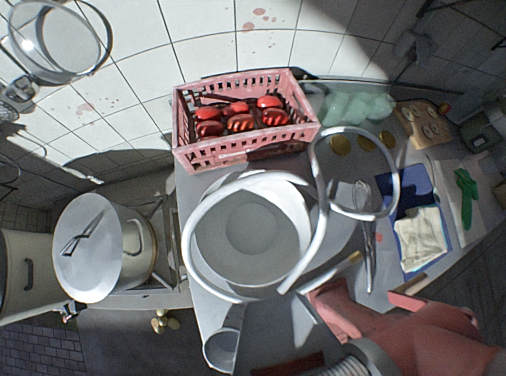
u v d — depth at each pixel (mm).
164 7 218
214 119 422
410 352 85
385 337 113
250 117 400
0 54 144
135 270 395
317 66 432
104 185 841
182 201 392
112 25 211
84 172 646
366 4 241
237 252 351
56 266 307
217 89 393
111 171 732
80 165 588
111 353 871
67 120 367
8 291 245
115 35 232
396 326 122
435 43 282
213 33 300
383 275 332
